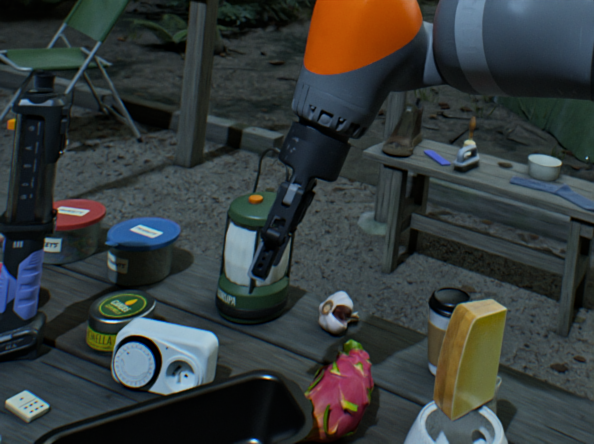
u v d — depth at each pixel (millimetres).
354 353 1004
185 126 3835
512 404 1071
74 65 3878
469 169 2920
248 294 1168
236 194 3585
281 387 939
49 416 964
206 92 3858
